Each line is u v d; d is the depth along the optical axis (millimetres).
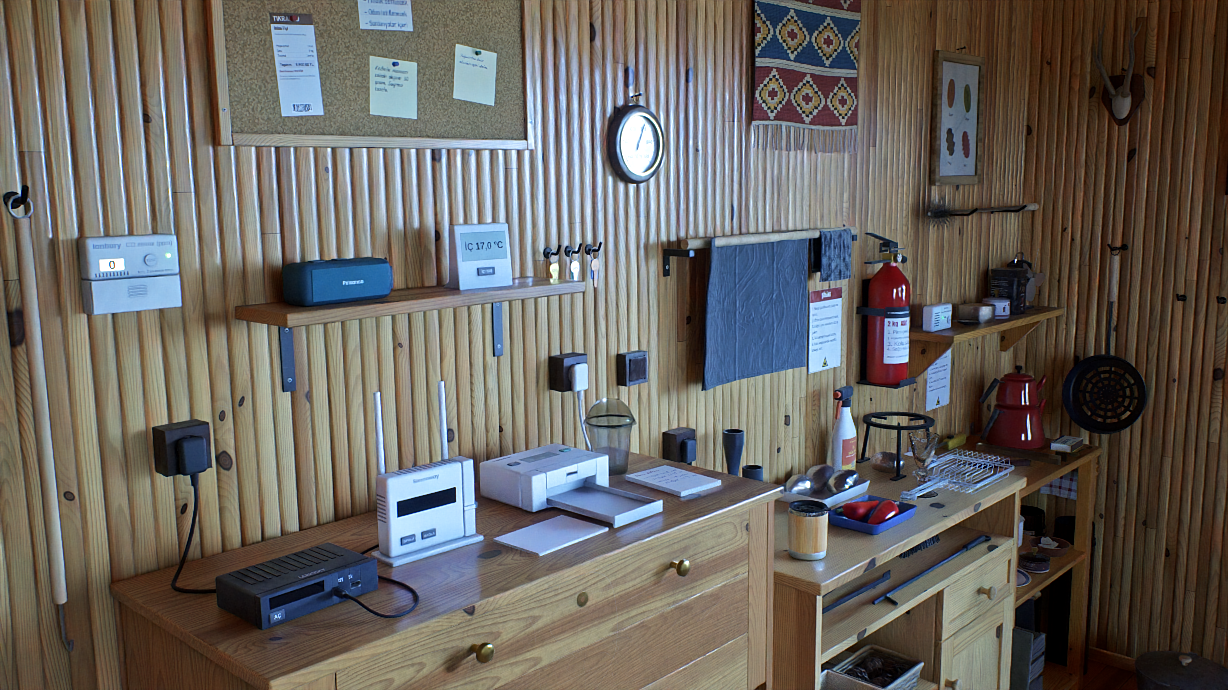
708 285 2225
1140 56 3265
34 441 1368
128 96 1410
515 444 1985
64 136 1357
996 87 3327
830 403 2789
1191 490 3323
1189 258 3241
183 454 1457
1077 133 3423
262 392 1595
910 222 3009
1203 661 3006
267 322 1485
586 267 2074
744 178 2418
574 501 1746
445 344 1839
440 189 1798
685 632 1711
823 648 2122
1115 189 3365
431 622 1309
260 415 1597
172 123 1457
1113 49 3317
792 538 2170
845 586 2441
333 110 1625
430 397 1828
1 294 1323
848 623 2239
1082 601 3317
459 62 1787
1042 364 3593
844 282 2780
